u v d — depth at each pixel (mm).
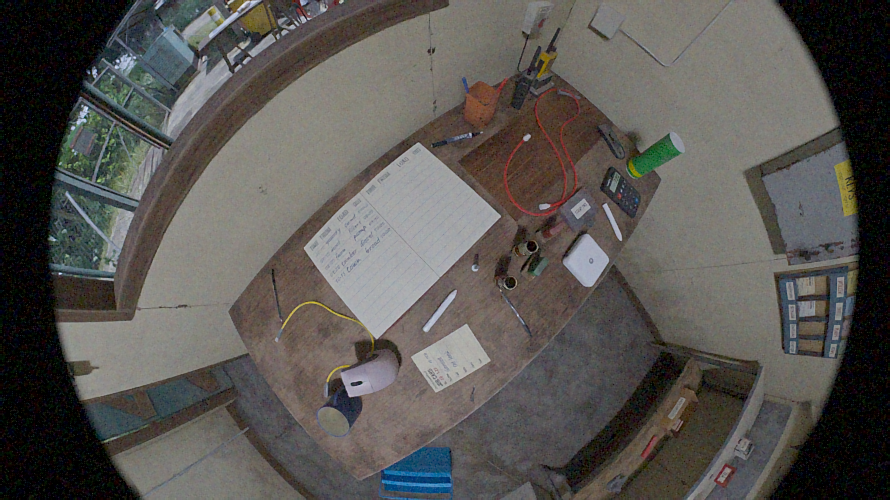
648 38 284
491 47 397
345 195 456
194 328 313
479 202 448
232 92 144
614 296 1179
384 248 423
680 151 318
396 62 295
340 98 284
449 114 503
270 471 743
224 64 1628
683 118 363
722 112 241
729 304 473
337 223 428
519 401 1056
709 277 546
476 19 295
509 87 530
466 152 483
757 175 222
